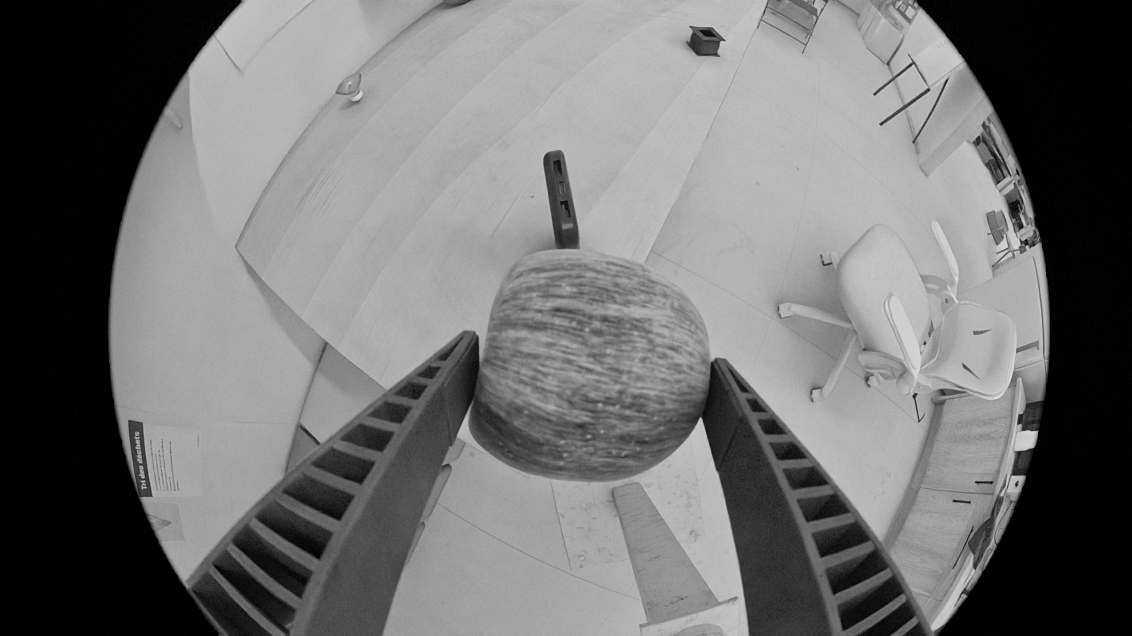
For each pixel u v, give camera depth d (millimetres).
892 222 1449
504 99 414
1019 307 451
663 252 1422
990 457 503
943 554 524
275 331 610
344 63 420
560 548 1233
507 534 1246
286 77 311
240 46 135
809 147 1524
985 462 535
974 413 788
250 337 531
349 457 58
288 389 713
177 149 137
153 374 211
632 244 374
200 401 385
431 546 1234
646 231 376
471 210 385
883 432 1259
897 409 1274
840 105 1608
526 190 387
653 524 807
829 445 1268
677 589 467
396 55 453
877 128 1589
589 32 442
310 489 51
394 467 60
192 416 354
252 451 596
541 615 1174
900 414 1268
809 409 1300
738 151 1509
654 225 377
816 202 1462
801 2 1325
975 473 591
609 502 1252
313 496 52
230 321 455
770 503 62
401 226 384
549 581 1206
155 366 219
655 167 390
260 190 415
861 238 979
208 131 201
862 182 1492
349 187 399
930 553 640
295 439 753
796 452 72
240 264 440
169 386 271
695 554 1213
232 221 375
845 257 965
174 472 250
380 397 75
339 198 397
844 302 959
